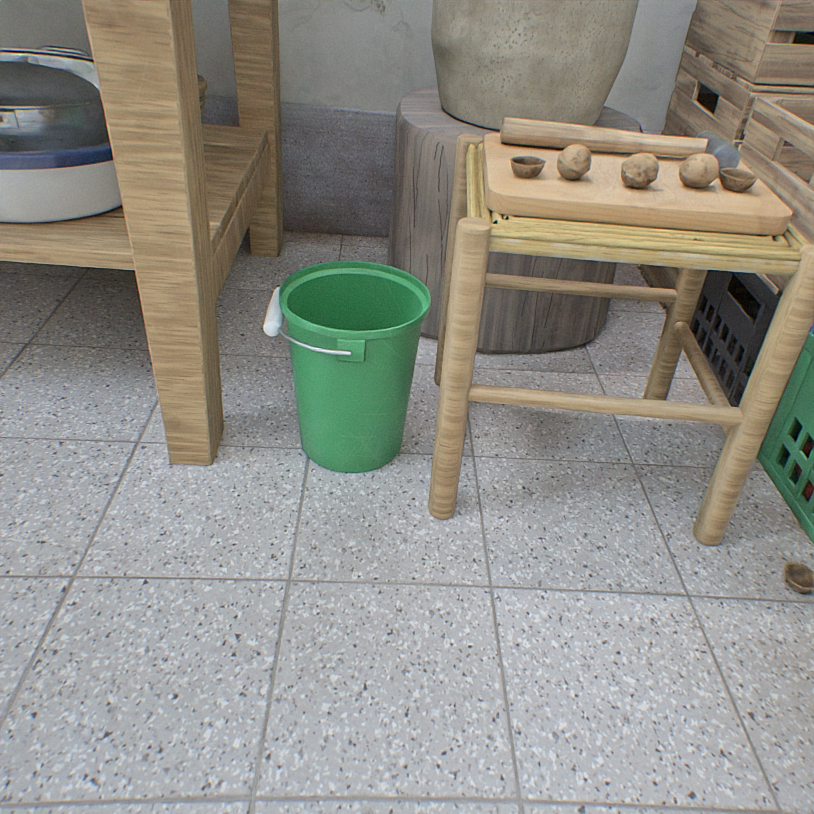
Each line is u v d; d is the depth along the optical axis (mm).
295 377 843
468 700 650
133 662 658
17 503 805
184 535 782
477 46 963
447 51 1004
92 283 1218
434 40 1033
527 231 654
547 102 988
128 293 1200
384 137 1364
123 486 836
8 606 698
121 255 811
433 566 772
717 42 1155
